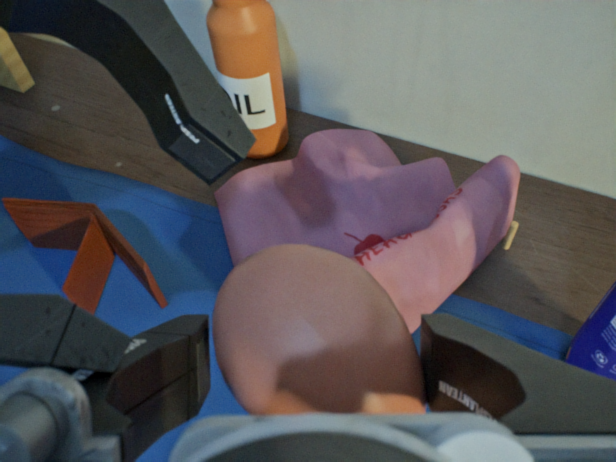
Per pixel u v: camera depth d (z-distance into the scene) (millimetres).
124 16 146
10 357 110
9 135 523
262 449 61
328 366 142
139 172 481
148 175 478
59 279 410
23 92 565
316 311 145
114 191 465
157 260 416
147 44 148
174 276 407
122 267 414
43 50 616
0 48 526
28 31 154
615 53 375
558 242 409
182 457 74
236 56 397
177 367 147
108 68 166
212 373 356
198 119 152
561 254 402
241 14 379
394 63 464
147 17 151
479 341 144
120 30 151
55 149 507
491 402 132
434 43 433
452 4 402
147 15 151
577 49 385
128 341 125
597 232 413
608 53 377
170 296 395
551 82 412
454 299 381
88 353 119
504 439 70
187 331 154
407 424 74
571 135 438
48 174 484
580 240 410
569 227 418
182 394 149
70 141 513
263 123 450
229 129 157
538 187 445
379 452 61
